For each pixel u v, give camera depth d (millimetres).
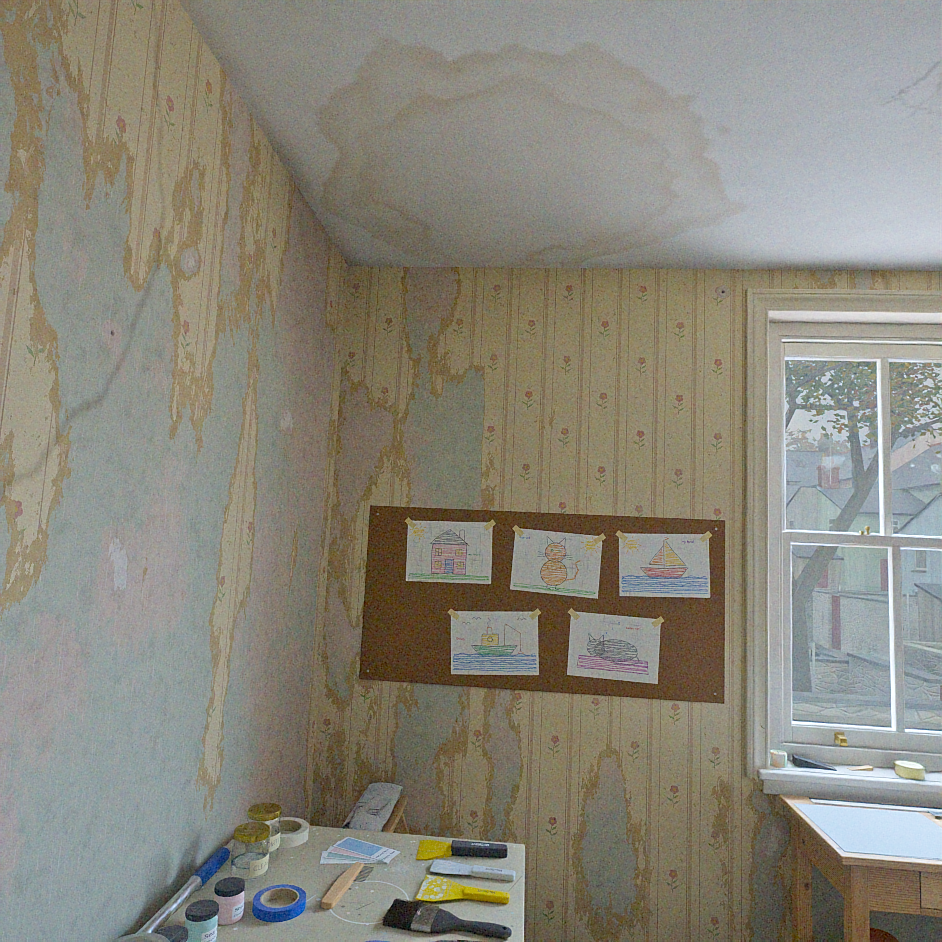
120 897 1211
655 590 2277
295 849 1568
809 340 2443
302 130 1689
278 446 1888
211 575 1515
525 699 2282
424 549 2363
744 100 1501
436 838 1662
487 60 1415
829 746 2283
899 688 2300
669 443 2335
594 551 2310
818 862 1936
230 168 1534
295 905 1295
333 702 2339
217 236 1484
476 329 2444
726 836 2177
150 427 1251
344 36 1366
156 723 1309
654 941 2161
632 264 2383
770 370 2432
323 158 1809
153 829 1312
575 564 2310
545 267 2444
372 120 1635
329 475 2378
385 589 2361
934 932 2092
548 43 1359
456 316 2456
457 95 1530
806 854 2018
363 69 1460
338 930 1252
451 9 1284
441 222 2138
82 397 1059
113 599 1158
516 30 1329
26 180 927
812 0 1225
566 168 1802
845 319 2395
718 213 2001
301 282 2024
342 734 2324
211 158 1444
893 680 2311
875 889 1725
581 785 2234
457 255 2377
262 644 1825
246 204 1625
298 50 1412
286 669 2018
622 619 2276
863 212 1956
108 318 1116
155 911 1331
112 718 1167
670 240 2188
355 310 2494
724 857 2170
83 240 1048
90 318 1071
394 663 2329
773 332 2447
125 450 1176
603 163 1771
